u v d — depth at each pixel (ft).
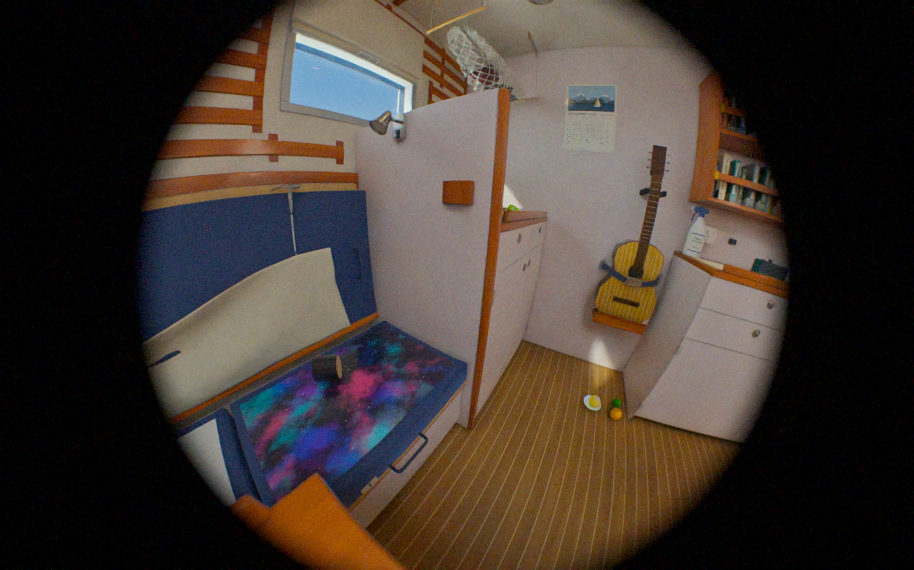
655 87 2.104
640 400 2.600
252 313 1.457
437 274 2.201
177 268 0.875
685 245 2.510
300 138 1.763
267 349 1.567
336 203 2.051
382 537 1.337
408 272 2.450
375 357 2.239
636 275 3.027
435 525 1.540
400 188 2.143
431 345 2.626
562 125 3.238
